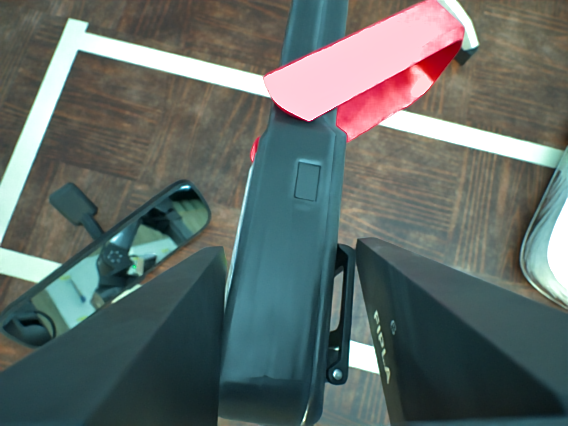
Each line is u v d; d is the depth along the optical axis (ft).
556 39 1.723
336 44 0.532
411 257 0.325
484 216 1.533
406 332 0.275
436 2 0.607
